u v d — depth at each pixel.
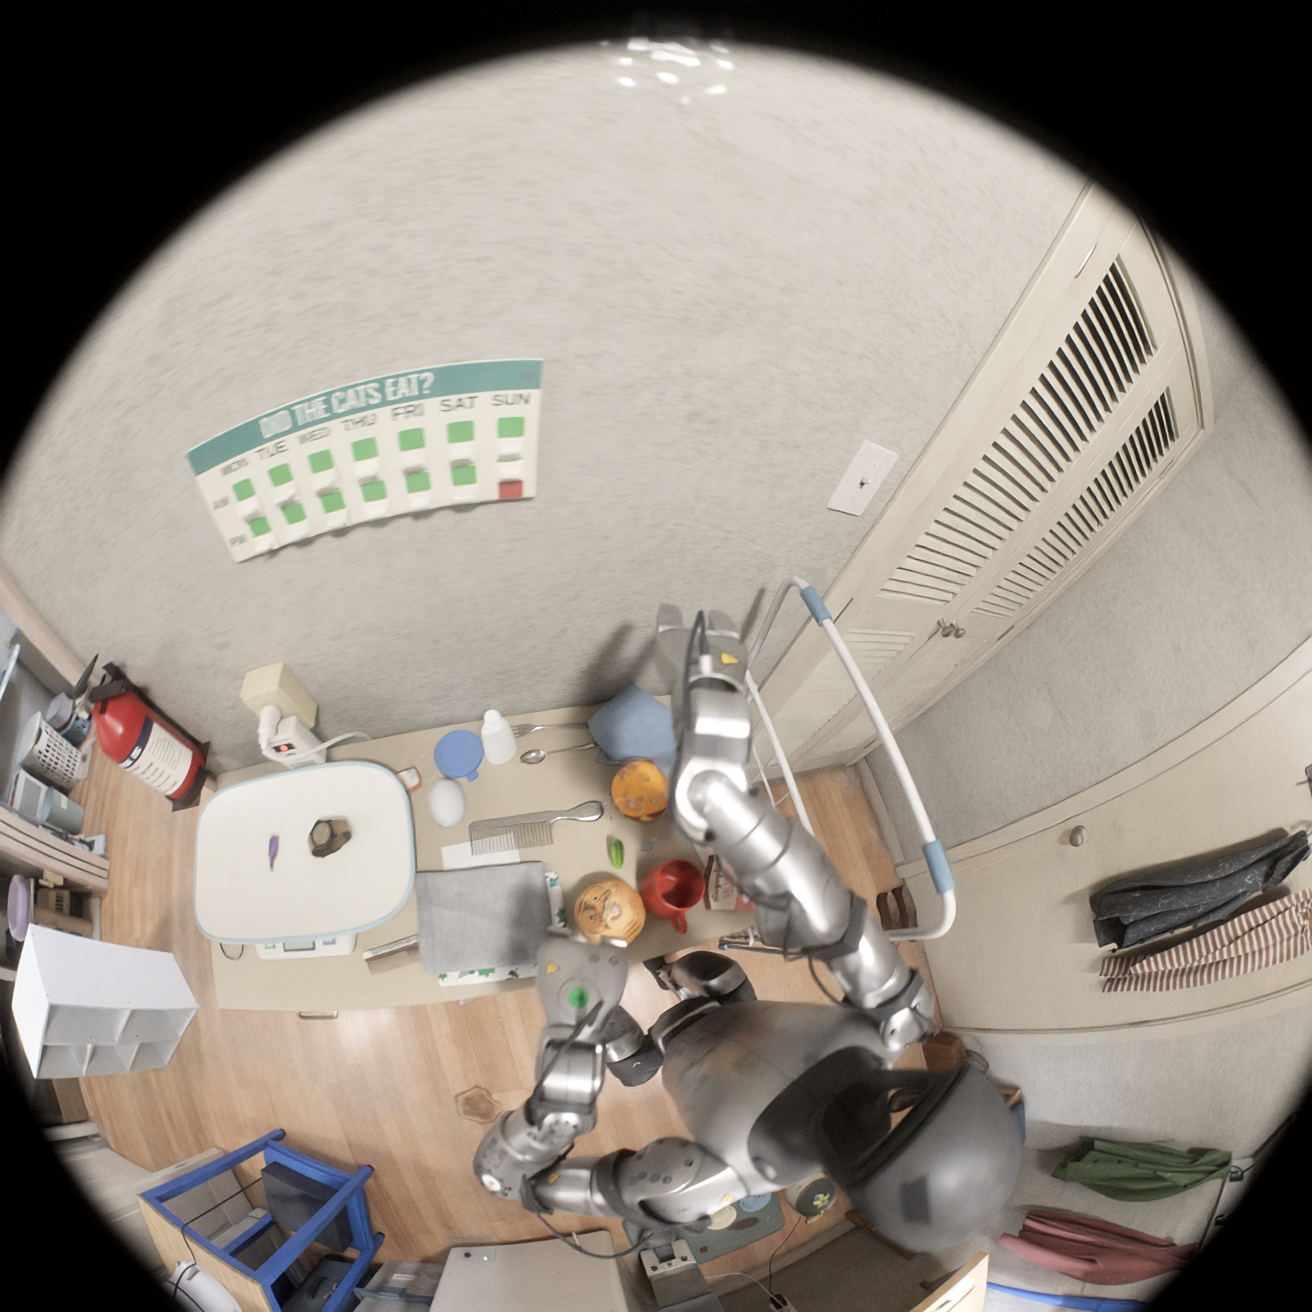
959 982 1.323
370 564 0.345
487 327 0.176
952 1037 1.220
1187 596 0.368
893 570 0.612
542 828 0.629
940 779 1.407
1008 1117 0.112
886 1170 0.114
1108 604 0.630
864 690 0.421
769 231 0.124
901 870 1.646
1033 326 0.139
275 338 0.086
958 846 1.332
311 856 0.467
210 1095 0.519
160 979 0.553
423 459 0.259
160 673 0.263
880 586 0.651
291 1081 0.740
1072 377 0.197
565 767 0.688
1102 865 0.750
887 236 0.106
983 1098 0.124
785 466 0.387
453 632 0.494
